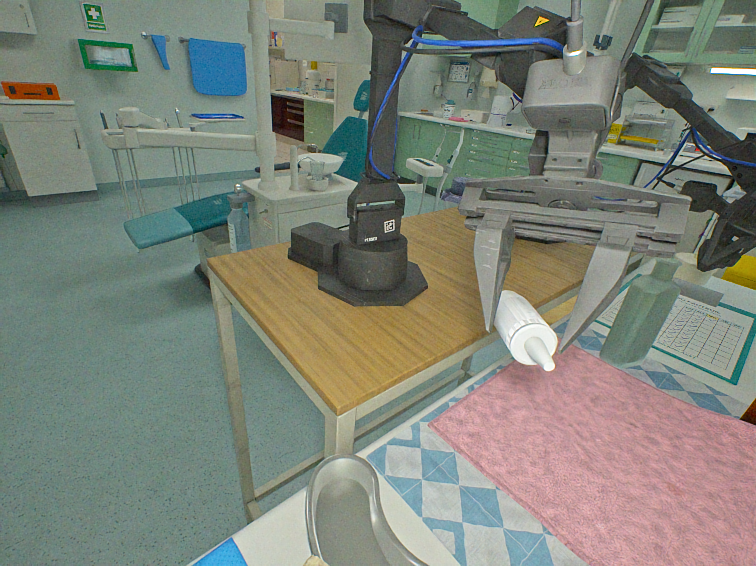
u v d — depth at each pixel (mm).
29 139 3139
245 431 987
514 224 315
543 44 299
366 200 634
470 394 522
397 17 455
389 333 581
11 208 3331
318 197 1762
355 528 360
